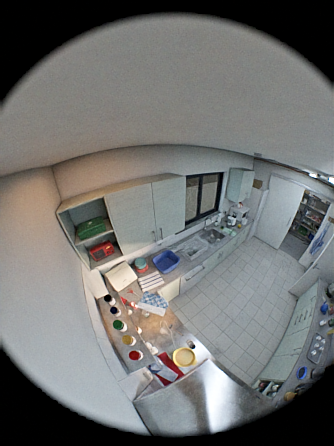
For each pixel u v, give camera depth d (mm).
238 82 61
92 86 55
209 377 266
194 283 2279
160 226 1401
